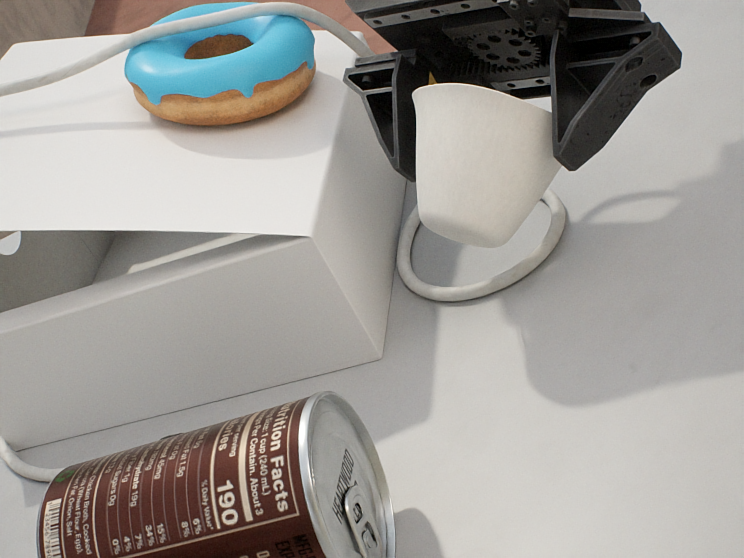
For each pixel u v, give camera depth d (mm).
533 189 431
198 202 481
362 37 612
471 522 402
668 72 414
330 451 382
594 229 509
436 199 430
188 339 505
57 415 549
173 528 366
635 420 406
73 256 673
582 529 377
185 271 482
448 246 550
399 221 583
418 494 425
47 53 621
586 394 428
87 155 520
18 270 617
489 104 417
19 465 547
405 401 471
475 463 425
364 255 516
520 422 432
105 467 396
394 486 434
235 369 514
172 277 483
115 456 403
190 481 370
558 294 483
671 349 427
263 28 547
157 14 4372
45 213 482
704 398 400
